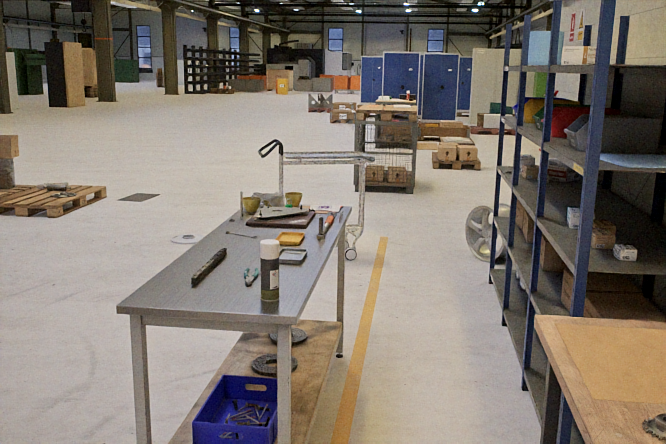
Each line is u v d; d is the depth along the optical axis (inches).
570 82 210.00
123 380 138.91
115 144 536.27
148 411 89.24
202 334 163.25
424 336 164.55
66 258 224.03
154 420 123.60
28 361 146.86
